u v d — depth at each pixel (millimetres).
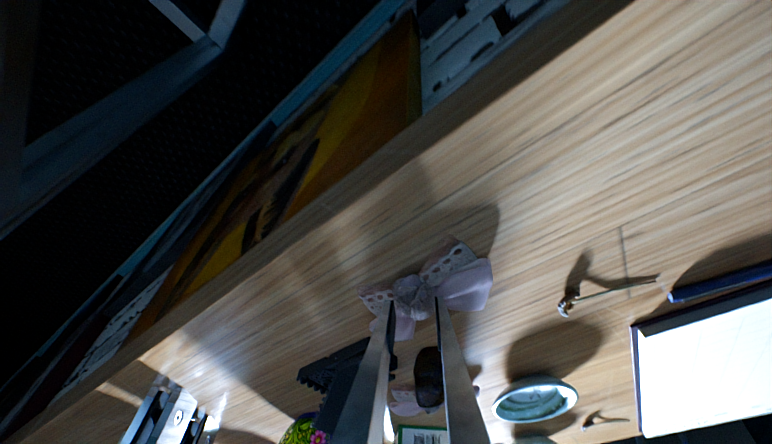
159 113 970
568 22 139
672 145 160
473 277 203
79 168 447
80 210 1197
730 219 197
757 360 312
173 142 1034
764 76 139
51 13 793
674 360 304
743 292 247
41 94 918
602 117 148
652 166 168
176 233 761
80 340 762
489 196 176
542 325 272
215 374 305
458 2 402
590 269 224
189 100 948
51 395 693
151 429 304
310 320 251
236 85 926
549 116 147
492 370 327
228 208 499
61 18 801
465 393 130
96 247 1325
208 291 257
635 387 370
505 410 368
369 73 406
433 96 298
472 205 180
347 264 209
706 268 229
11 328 1684
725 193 183
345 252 201
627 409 429
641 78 137
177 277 442
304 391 341
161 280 696
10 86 261
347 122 336
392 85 308
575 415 436
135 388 317
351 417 123
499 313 256
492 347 294
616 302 253
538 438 461
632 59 132
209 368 296
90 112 467
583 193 178
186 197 1179
